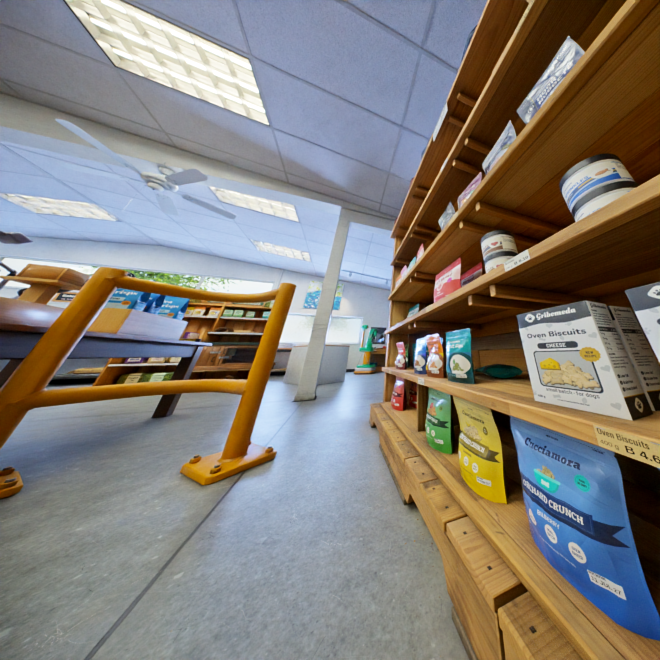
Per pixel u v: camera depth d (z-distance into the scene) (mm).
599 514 265
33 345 812
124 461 860
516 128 720
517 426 425
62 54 1773
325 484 687
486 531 354
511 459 590
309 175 2769
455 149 791
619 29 284
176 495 642
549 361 342
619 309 353
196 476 719
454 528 377
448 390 546
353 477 724
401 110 1967
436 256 933
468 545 343
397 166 2537
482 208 588
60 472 782
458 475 516
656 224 264
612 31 287
